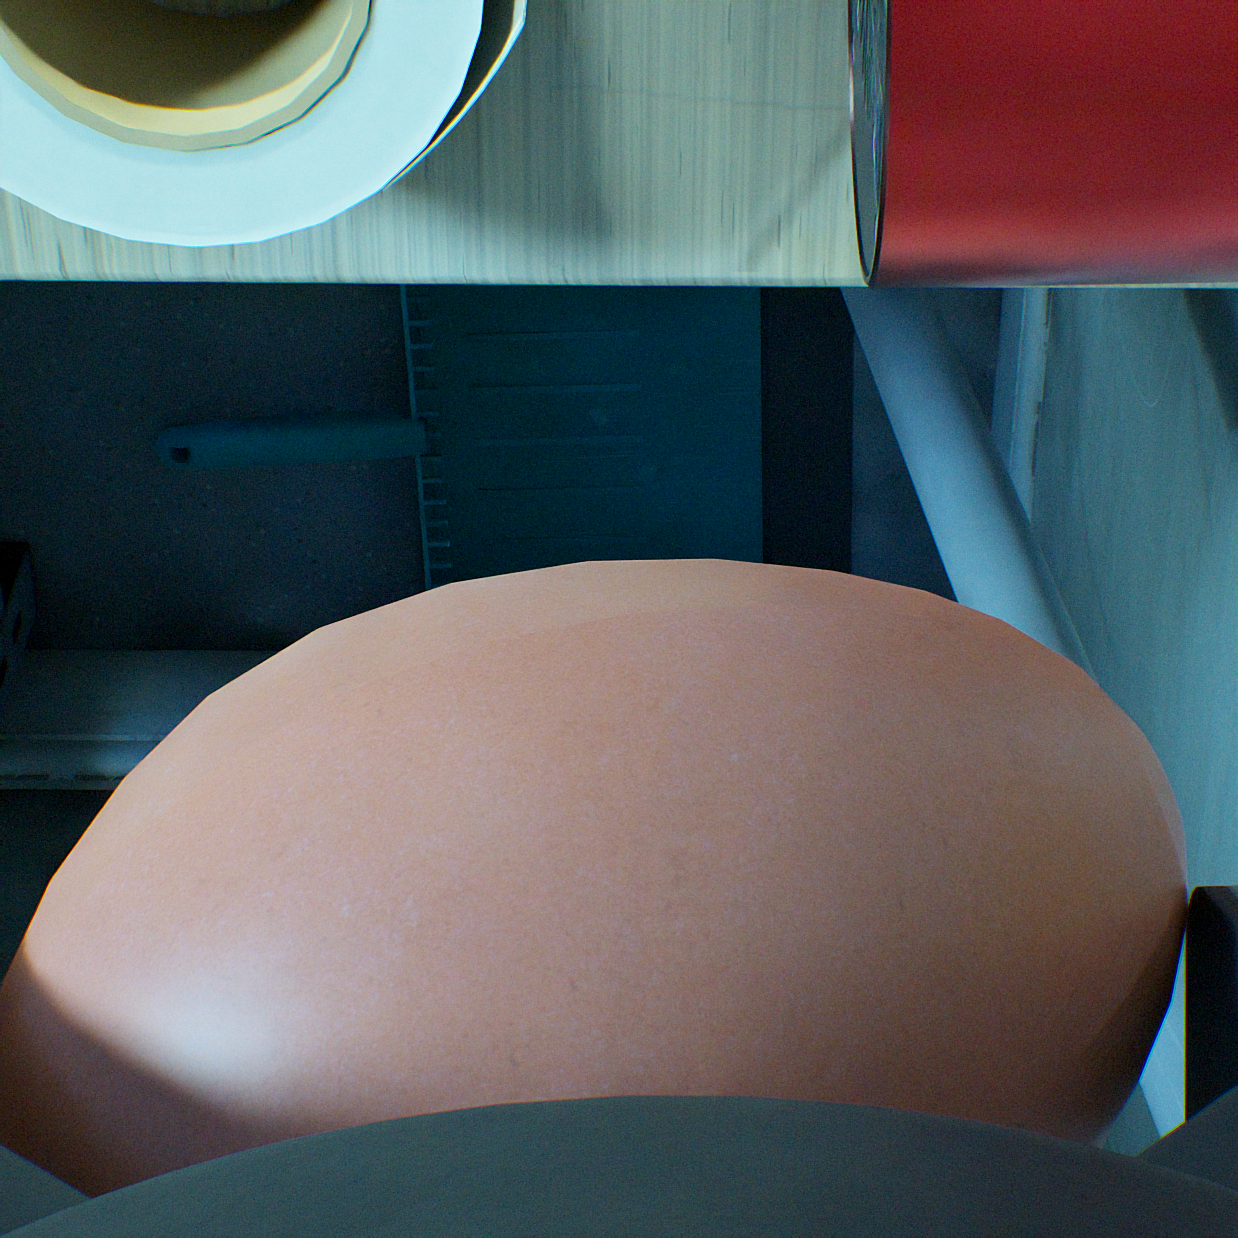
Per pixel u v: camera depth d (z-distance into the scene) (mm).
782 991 162
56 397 1472
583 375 1455
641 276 457
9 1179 120
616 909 162
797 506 1494
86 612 1545
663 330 1440
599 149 445
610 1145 62
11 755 1483
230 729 176
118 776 1479
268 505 1506
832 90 439
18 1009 176
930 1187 60
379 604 1539
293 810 167
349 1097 160
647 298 1430
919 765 171
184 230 410
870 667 175
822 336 1441
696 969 162
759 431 1471
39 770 1480
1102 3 335
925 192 351
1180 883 184
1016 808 172
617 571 183
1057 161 347
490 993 160
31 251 457
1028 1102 171
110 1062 167
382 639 178
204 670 1541
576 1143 62
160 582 1534
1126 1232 60
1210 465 932
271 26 428
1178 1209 63
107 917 172
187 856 169
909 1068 166
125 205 408
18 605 1495
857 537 1510
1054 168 348
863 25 392
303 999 161
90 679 1535
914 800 169
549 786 165
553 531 1507
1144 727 1054
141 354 1457
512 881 162
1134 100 341
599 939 161
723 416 1466
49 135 402
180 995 165
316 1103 160
